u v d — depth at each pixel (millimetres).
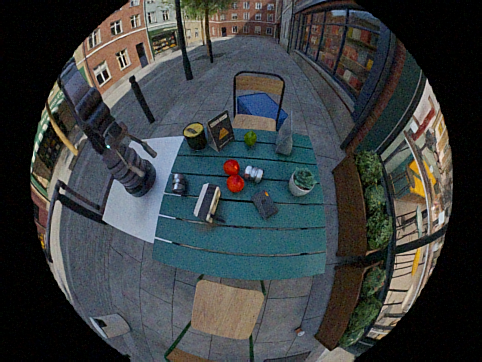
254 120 1011
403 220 927
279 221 414
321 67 1971
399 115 434
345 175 1057
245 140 516
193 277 882
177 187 414
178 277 868
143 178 524
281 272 340
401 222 930
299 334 493
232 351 462
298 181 398
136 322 464
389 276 343
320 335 428
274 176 487
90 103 89
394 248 445
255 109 1297
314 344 397
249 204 441
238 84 833
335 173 1249
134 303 623
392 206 613
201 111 1789
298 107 1875
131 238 982
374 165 717
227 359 371
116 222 474
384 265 469
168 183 473
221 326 394
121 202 526
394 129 563
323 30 1188
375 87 628
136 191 509
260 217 421
